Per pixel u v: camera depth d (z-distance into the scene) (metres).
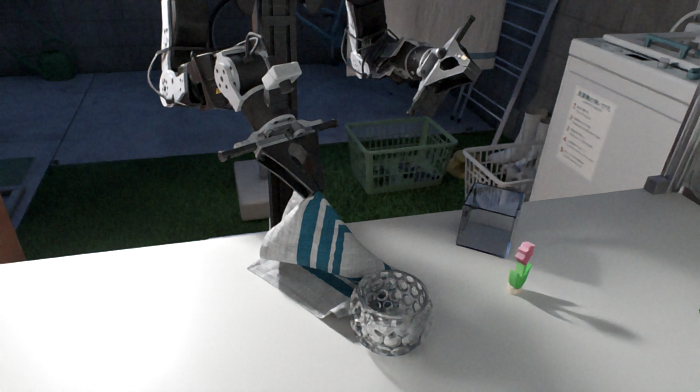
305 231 0.618
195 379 0.534
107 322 0.599
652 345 0.602
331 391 0.528
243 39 3.791
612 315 0.644
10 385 0.518
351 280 0.651
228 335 0.589
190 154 2.775
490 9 2.202
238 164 2.456
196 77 0.708
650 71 1.359
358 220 2.264
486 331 0.611
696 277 0.719
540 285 0.690
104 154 2.729
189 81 0.750
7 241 1.691
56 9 3.638
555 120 1.764
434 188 2.556
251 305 0.634
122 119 3.154
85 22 3.733
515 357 0.578
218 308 0.627
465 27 0.760
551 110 2.716
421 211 2.374
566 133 1.715
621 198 0.910
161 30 3.906
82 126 3.037
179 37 0.797
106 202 2.327
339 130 3.142
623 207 0.882
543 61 2.735
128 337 0.580
